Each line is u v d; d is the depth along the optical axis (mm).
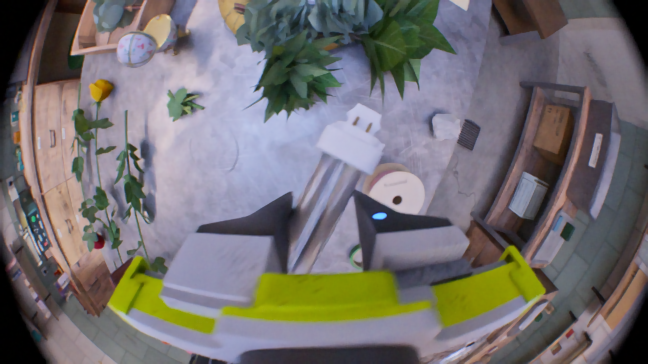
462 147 1235
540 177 1110
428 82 279
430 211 1404
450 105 292
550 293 648
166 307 52
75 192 735
